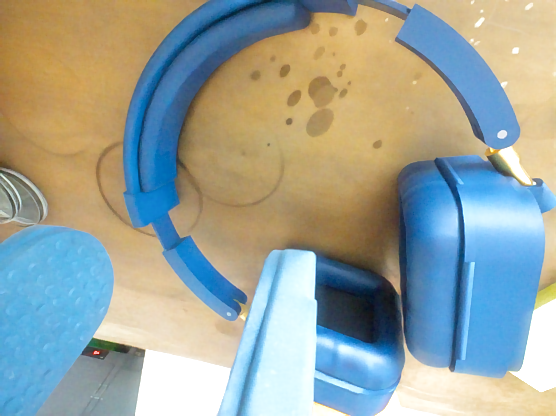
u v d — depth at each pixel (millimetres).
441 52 104
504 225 95
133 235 222
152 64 126
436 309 110
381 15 131
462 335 111
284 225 196
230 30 116
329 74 147
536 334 197
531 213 97
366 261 201
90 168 198
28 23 157
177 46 122
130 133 143
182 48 126
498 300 101
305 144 166
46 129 188
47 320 77
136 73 161
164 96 135
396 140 158
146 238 222
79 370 1712
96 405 1577
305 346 50
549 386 220
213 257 221
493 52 132
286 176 178
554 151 148
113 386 1662
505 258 95
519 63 132
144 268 239
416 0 127
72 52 161
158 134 146
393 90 146
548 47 128
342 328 167
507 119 106
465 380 247
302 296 59
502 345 108
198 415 601
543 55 130
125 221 216
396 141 158
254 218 197
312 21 137
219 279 191
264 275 64
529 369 214
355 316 177
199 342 279
